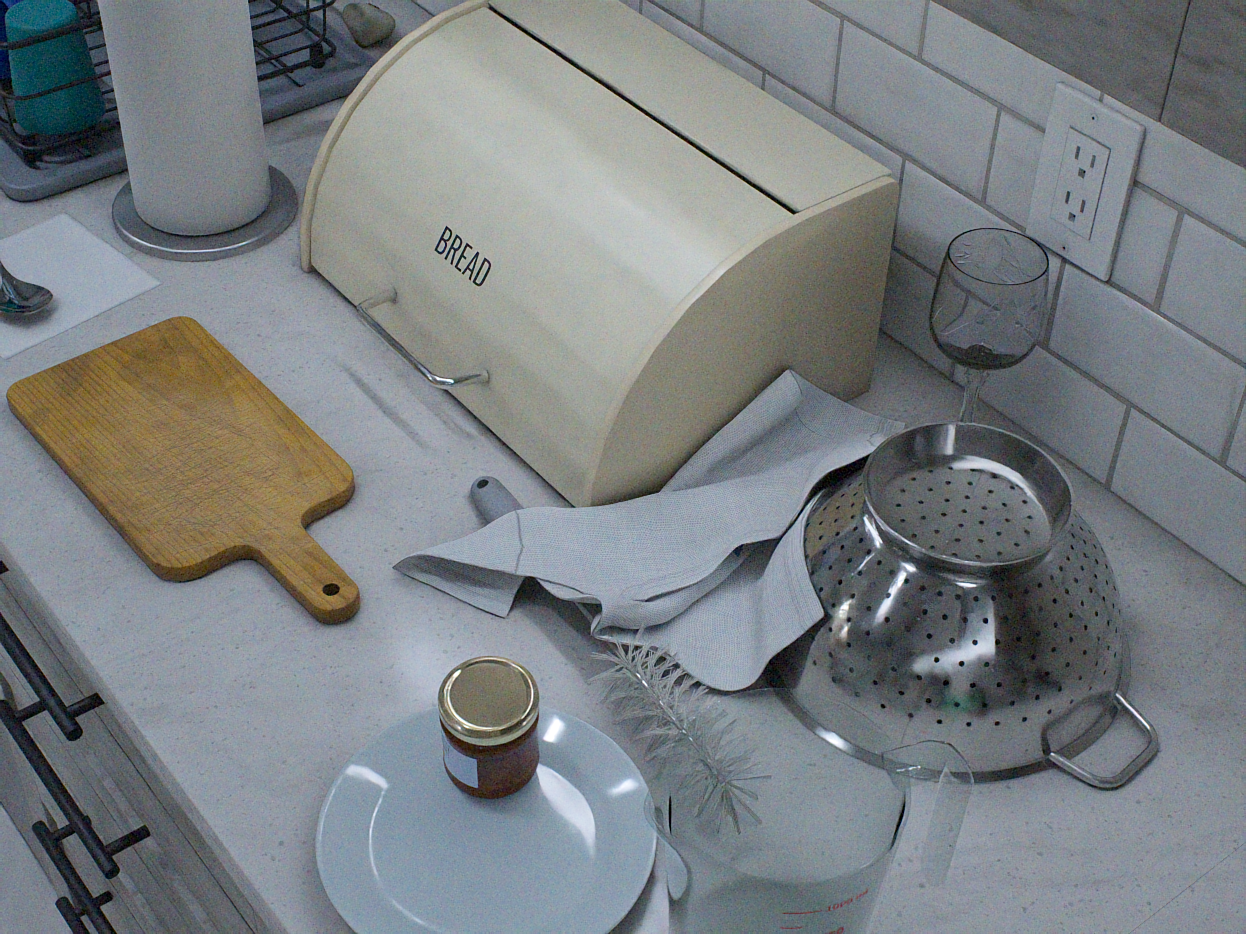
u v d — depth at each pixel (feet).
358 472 4.072
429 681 3.602
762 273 3.813
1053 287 3.968
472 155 4.191
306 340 4.436
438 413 4.236
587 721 3.534
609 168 4.020
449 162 4.220
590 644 3.689
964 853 3.316
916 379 4.378
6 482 4.018
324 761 3.442
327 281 4.626
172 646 3.657
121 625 3.697
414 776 3.393
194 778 3.403
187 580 3.796
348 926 3.165
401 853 3.259
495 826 3.310
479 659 3.288
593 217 3.954
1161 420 3.858
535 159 4.105
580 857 3.263
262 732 3.492
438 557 3.836
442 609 3.754
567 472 3.937
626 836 3.280
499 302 4.040
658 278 3.803
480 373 4.072
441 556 3.756
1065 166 3.760
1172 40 2.132
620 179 3.990
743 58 4.535
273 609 3.742
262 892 3.214
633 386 3.749
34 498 3.980
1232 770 3.479
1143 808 3.404
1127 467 3.997
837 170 3.958
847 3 4.135
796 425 4.169
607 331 3.827
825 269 3.949
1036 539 3.447
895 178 4.244
